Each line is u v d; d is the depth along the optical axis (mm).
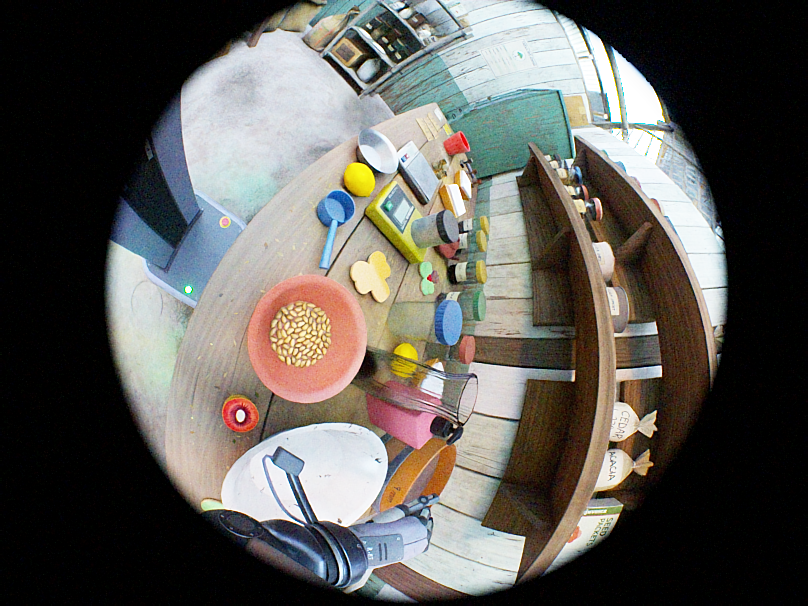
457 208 573
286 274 210
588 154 450
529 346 473
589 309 266
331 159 256
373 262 321
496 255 727
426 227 346
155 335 227
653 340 214
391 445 297
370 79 1110
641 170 361
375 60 806
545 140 686
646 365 206
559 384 340
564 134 589
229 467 82
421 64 907
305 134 831
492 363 523
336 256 287
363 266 303
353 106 1114
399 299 397
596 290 245
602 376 175
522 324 521
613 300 244
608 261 290
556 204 480
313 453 194
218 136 370
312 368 219
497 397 445
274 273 196
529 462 266
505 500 224
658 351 189
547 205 653
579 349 319
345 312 243
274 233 193
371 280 316
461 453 394
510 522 169
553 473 212
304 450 184
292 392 158
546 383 363
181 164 114
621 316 226
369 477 215
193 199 245
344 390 268
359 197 313
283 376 167
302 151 844
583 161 513
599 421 140
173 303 331
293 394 157
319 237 251
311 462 185
